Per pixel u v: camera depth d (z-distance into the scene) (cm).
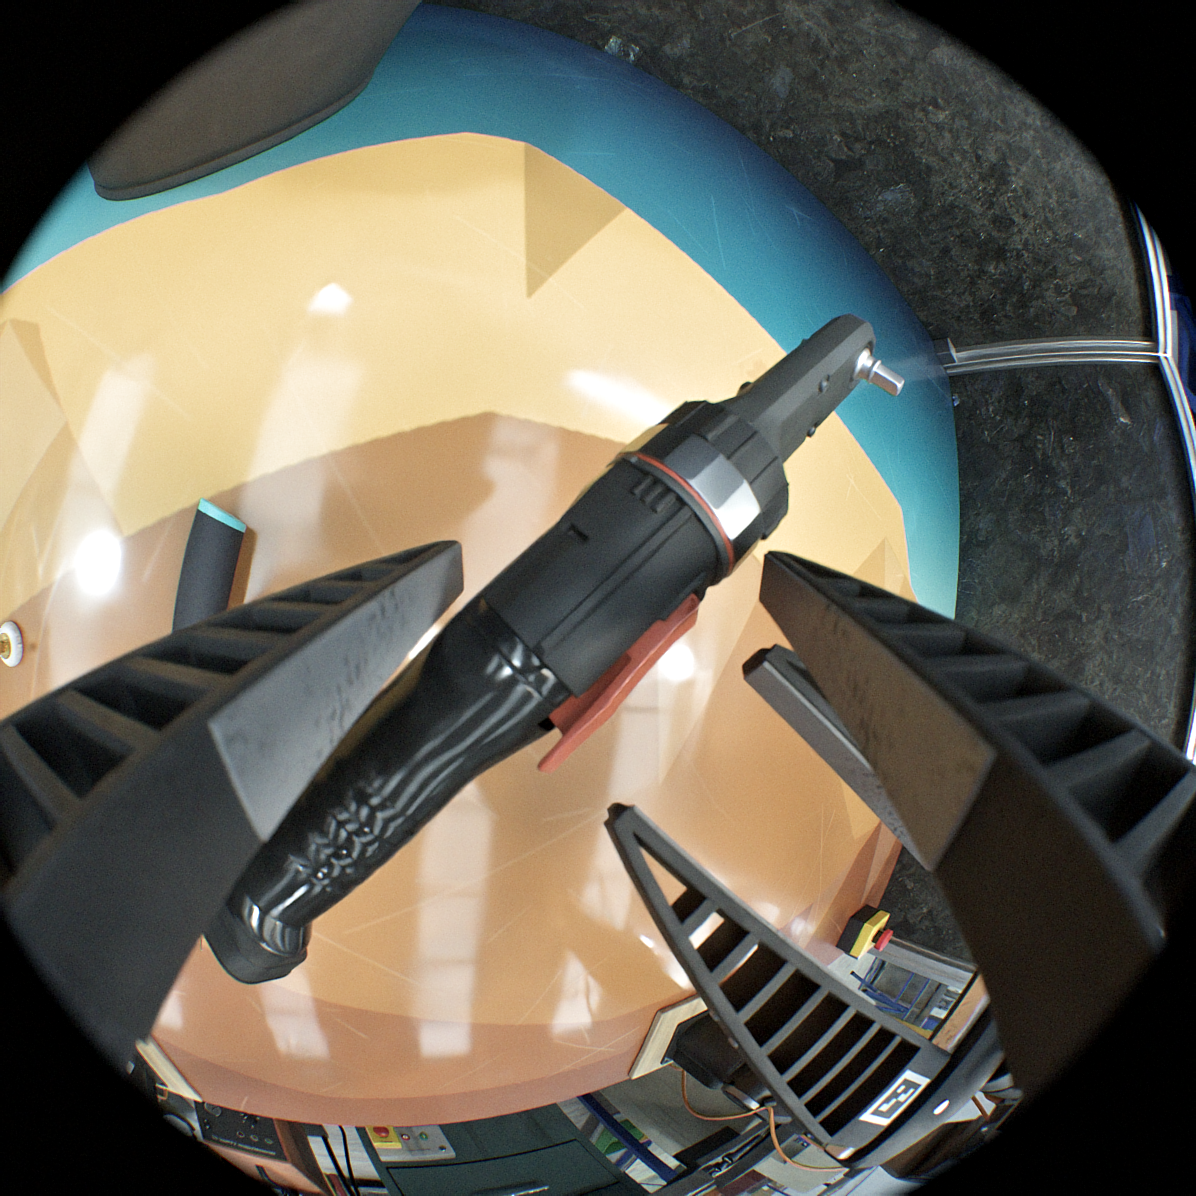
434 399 22.3
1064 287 30.4
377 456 21.1
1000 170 19.3
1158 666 28.5
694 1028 35.9
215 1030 13.4
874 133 26.6
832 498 41.2
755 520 9.5
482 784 25.0
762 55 20.3
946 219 35.1
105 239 8.1
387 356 20.7
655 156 28.6
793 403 10.1
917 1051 5.1
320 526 20.0
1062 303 34.0
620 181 27.0
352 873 7.9
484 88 19.7
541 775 26.9
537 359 25.1
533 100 22.1
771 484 9.5
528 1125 64.8
